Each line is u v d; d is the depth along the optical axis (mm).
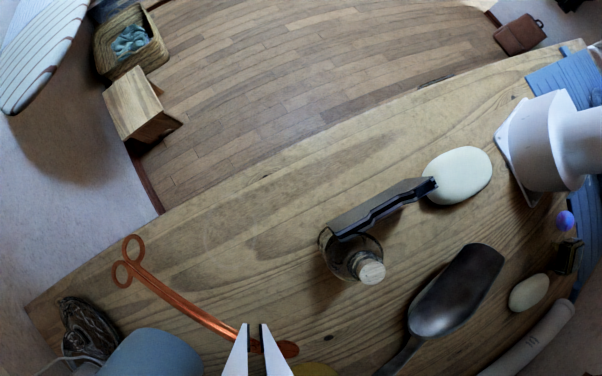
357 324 232
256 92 1094
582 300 238
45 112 485
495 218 238
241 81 1090
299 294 229
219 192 225
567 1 362
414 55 1125
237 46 1086
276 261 228
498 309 241
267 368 117
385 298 233
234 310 226
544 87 237
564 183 164
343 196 229
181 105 1080
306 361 230
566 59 243
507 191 238
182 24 1068
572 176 162
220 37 1080
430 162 216
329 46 1105
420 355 237
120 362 145
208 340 226
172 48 1069
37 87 227
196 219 224
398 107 231
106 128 881
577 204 233
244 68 1090
